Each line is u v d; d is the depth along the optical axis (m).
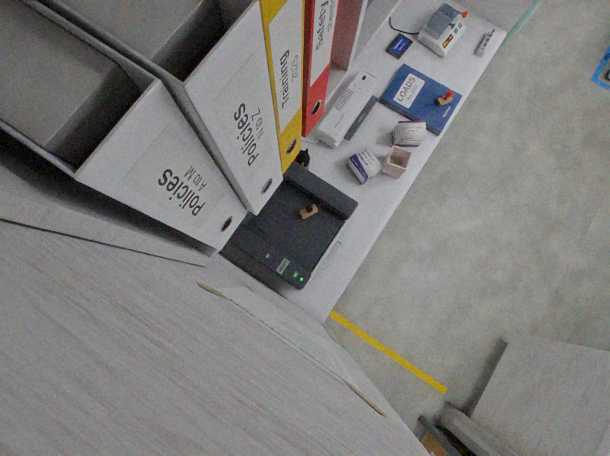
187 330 0.178
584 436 1.224
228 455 0.098
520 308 2.072
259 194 0.435
